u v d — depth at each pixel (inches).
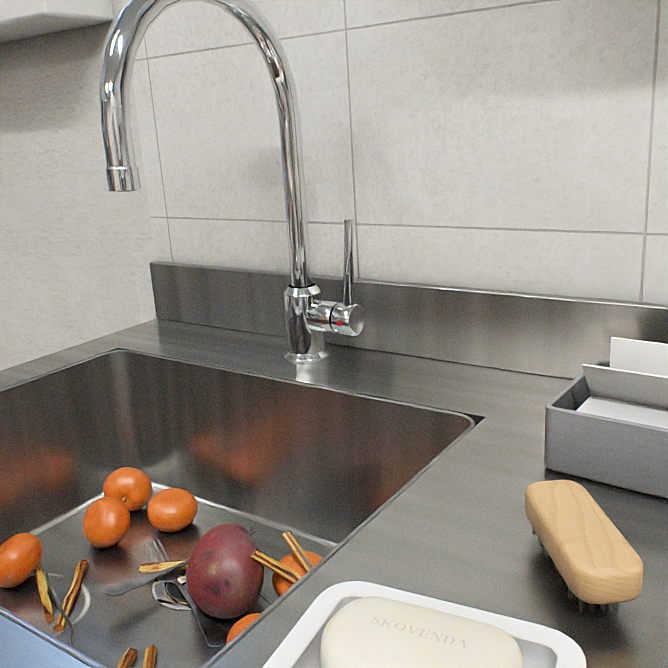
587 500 16.22
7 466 30.13
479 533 17.61
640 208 24.55
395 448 26.40
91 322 44.03
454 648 11.66
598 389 20.85
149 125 36.73
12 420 30.23
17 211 45.32
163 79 35.34
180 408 32.75
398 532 17.87
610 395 20.82
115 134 21.58
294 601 15.55
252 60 32.03
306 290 30.08
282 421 29.33
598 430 19.11
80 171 40.79
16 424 30.38
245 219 34.76
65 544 30.25
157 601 26.13
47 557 29.40
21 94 41.95
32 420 30.98
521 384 26.90
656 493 18.59
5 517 30.15
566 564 14.40
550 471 20.38
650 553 16.42
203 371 31.41
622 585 13.80
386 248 30.70
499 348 28.34
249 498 31.34
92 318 43.86
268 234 34.19
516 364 28.11
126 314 41.89
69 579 27.85
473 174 27.61
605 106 24.31
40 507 31.48
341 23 29.06
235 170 34.29
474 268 28.63
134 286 40.81
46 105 40.93
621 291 25.64
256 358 31.81
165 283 38.43
